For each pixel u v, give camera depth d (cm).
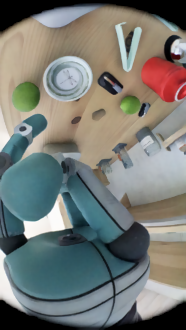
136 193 58.9
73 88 15.6
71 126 27.3
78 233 5.1
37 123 5.7
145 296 26.8
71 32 5.1
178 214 19.5
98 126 31.3
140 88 19.5
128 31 5.3
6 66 6.0
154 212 32.0
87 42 7.5
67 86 14.8
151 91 20.7
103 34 6.2
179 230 14.2
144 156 51.6
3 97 10.6
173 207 26.0
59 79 12.8
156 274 17.9
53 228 216.6
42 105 17.3
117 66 13.1
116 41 7.6
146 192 52.1
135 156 57.4
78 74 13.0
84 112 23.9
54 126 24.7
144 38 6.2
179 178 34.4
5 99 11.3
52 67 9.7
